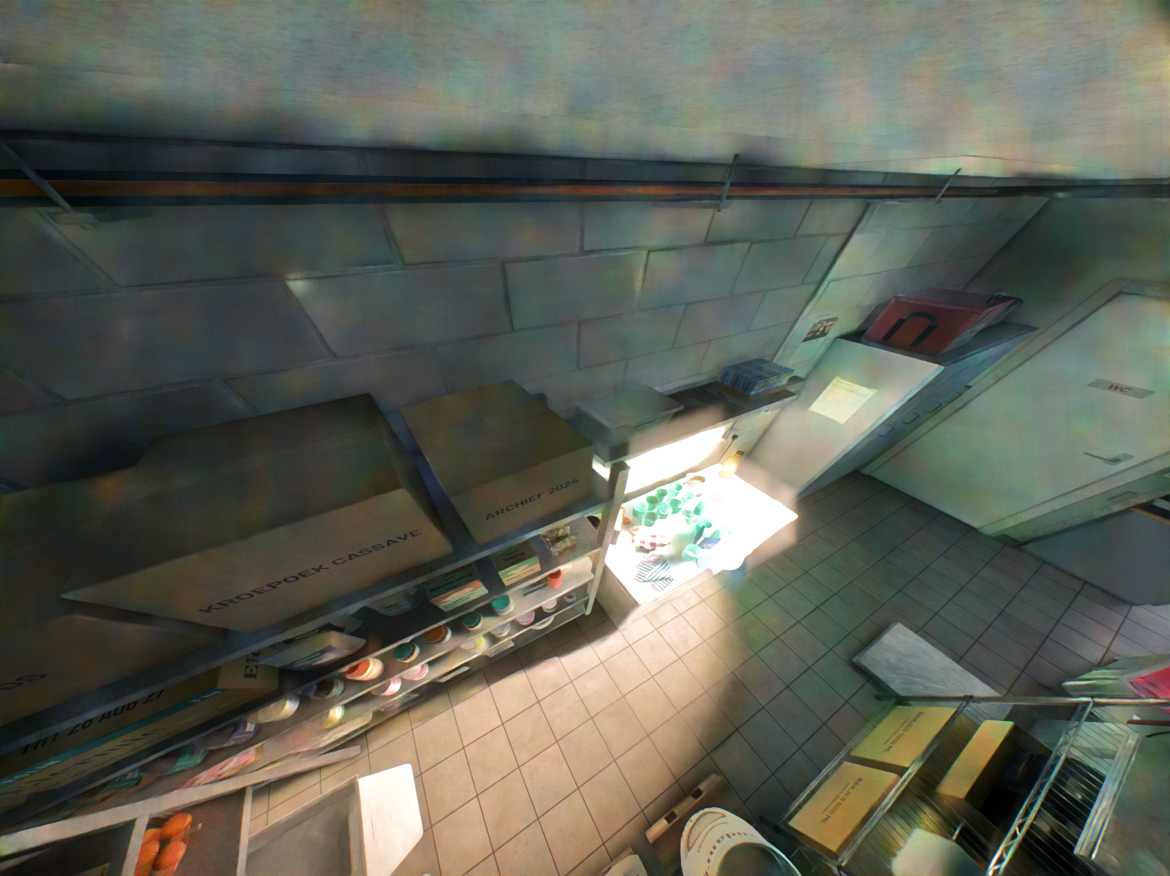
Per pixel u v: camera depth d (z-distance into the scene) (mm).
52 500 534
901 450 2787
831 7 125
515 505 669
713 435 1999
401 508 517
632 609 1531
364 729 1528
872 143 459
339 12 128
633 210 750
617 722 1651
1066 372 1928
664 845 1262
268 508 453
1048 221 1765
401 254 610
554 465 634
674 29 141
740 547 1624
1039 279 1866
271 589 510
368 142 443
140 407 599
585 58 171
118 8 124
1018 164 781
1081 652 1899
